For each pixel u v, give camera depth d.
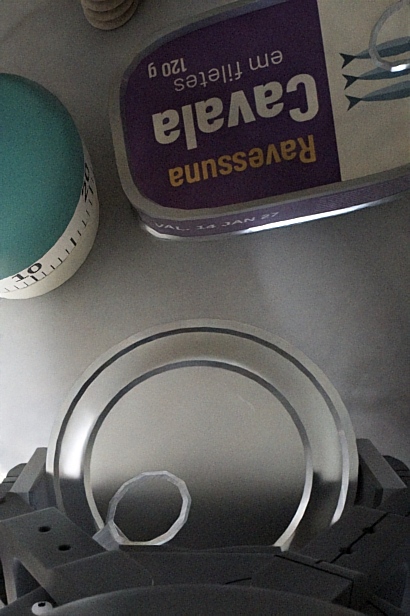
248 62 0.178
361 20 0.167
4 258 0.185
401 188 0.184
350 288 0.201
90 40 0.216
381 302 0.199
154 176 0.192
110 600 0.061
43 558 0.109
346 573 0.088
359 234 0.198
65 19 0.217
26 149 0.172
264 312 0.211
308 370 0.141
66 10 0.216
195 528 0.158
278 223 0.202
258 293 0.211
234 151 0.184
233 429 0.151
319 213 0.196
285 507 0.150
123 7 0.203
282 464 0.149
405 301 0.197
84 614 0.060
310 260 0.204
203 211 0.187
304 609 0.054
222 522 0.155
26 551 0.114
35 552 0.112
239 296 0.213
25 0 0.220
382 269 0.197
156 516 0.160
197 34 0.182
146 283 0.223
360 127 0.172
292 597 0.056
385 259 0.197
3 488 0.168
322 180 0.177
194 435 0.154
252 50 0.177
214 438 0.153
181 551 0.119
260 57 0.177
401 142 0.169
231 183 0.185
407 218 0.193
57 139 0.171
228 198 0.186
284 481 0.149
